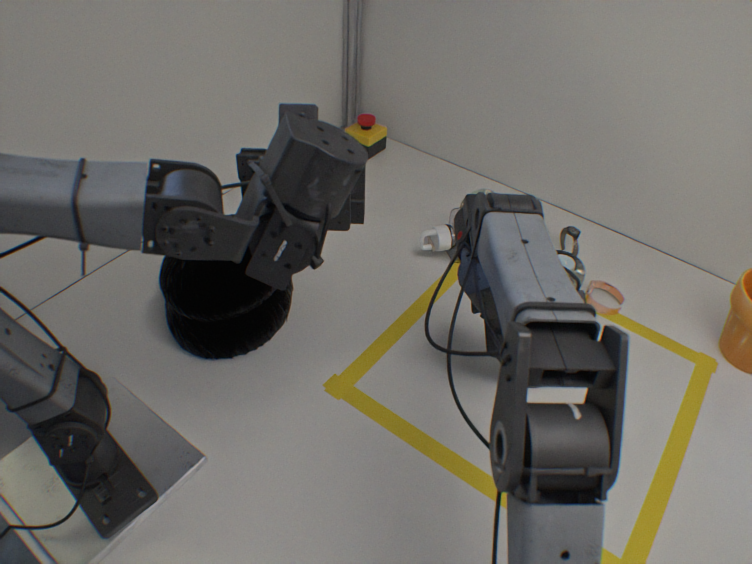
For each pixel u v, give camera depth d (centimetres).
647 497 66.6
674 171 93.2
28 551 138.7
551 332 40.0
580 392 78.2
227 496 64.7
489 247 49.7
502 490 38.3
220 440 70.1
